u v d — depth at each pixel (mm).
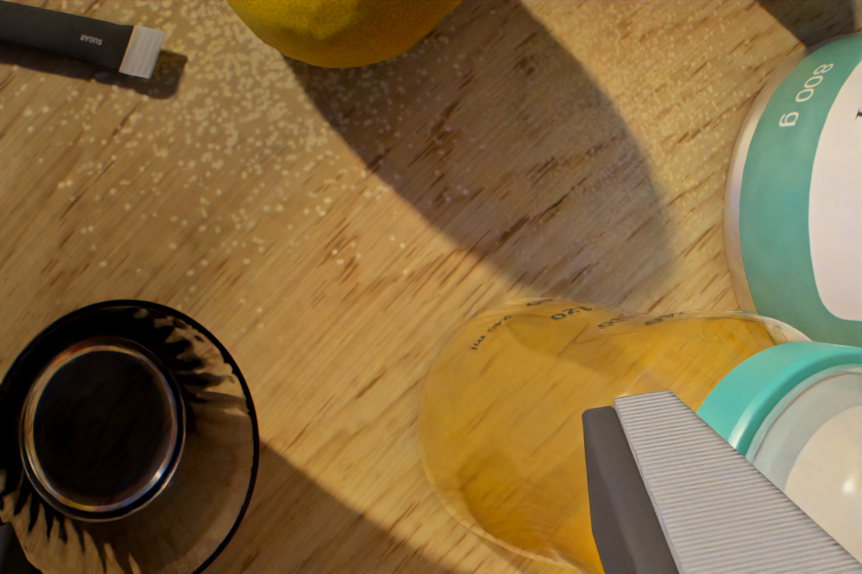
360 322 270
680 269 326
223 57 230
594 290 310
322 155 253
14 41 191
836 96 298
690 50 311
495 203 286
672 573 55
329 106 251
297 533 272
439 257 280
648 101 306
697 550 55
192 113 230
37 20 193
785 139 309
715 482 59
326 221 259
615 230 310
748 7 319
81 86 210
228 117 236
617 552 61
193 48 225
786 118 311
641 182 311
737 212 325
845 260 294
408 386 282
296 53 214
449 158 275
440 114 270
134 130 222
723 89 321
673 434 63
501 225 288
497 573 310
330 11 201
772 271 320
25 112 202
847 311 304
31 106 203
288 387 262
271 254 252
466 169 278
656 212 317
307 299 260
